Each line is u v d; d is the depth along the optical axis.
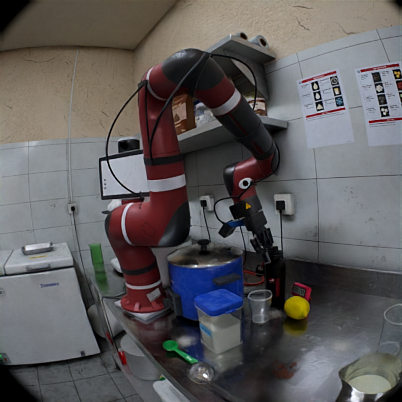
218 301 0.586
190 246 0.865
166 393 0.814
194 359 0.526
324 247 0.899
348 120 0.762
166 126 0.633
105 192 0.851
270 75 1.012
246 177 0.791
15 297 1.105
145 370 1.081
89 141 2.098
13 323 1.053
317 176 0.903
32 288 1.201
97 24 1.652
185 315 0.732
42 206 1.818
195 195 1.573
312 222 0.939
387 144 0.654
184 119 1.191
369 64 0.638
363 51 0.640
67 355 1.280
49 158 1.854
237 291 0.750
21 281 1.154
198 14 1.368
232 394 0.374
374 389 0.237
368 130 0.705
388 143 0.650
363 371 0.288
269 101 1.042
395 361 0.243
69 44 1.828
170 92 0.557
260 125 0.640
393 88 0.588
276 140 1.043
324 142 0.859
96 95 2.112
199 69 0.476
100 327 1.703
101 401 0.962
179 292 0.735
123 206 0.737
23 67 1.560
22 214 1.686
